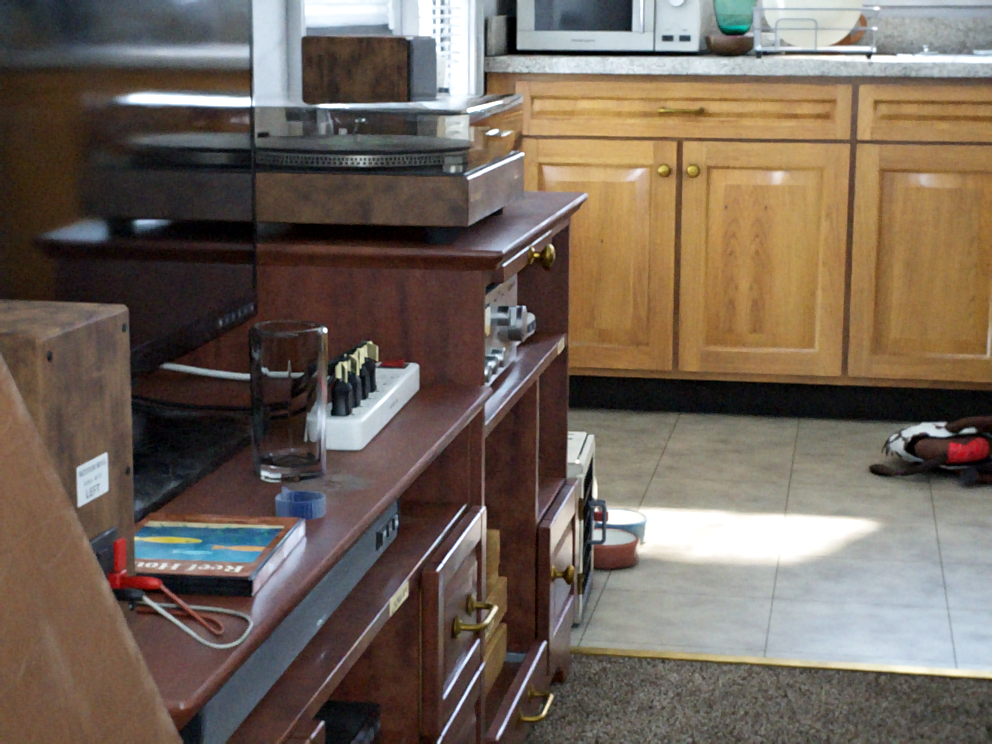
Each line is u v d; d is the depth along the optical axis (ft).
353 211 8.075
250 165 7.858
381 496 6.184
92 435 4.585
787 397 17.409
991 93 16.384
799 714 10.142
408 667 7.168
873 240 16.745
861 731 9.916
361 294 8.044
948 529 13.696
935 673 10.730
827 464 15.602
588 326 17.282
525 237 8.426
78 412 4.506
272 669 5.740
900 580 12.477
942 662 10.931
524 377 9.167
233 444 6.722
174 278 7.023
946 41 18.230
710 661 10.920
